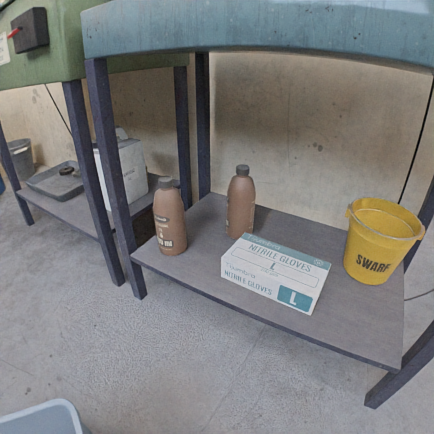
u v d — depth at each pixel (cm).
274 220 86.7
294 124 82.4
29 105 165.3
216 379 61.9
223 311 80.5
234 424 52.1
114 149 58.1
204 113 85.0
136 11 35.9
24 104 169.0
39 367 61.2
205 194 101.8
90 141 63.0
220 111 94.1
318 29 25.7
